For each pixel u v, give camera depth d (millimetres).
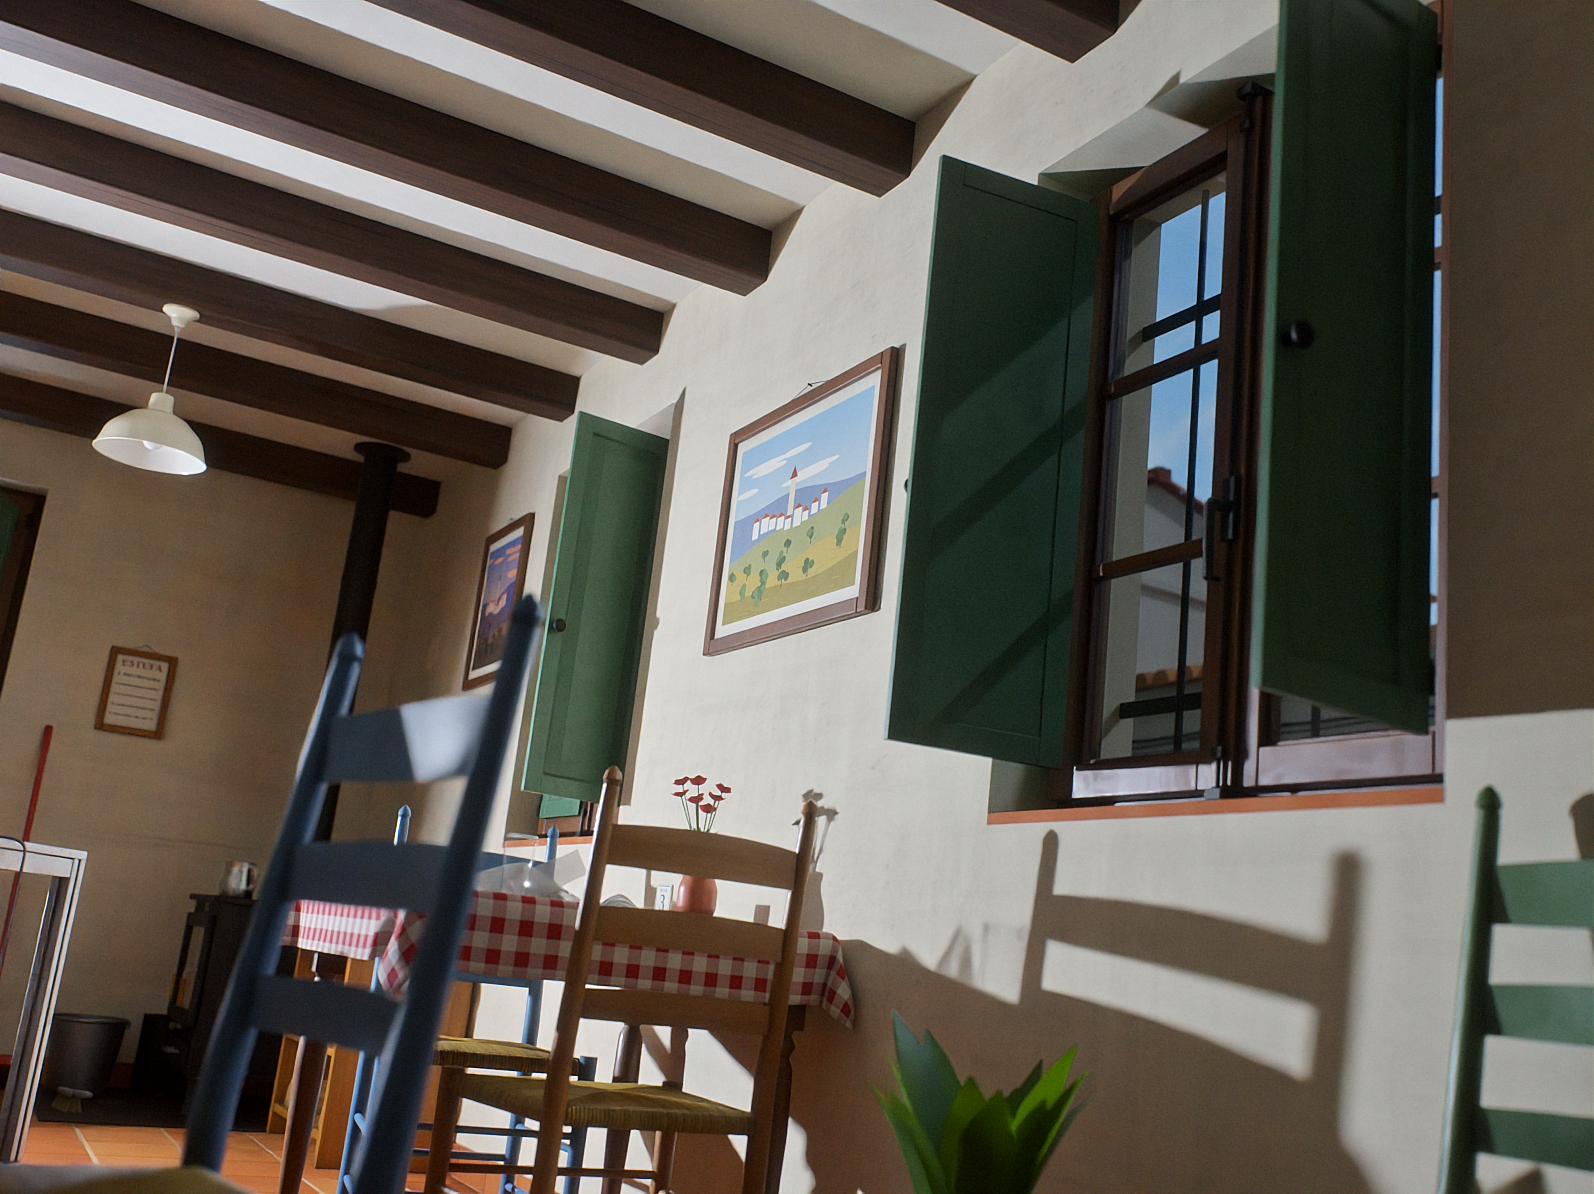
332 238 4012
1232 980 2031
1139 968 2186
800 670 3275
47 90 3604
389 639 6424
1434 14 2160
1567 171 1836
